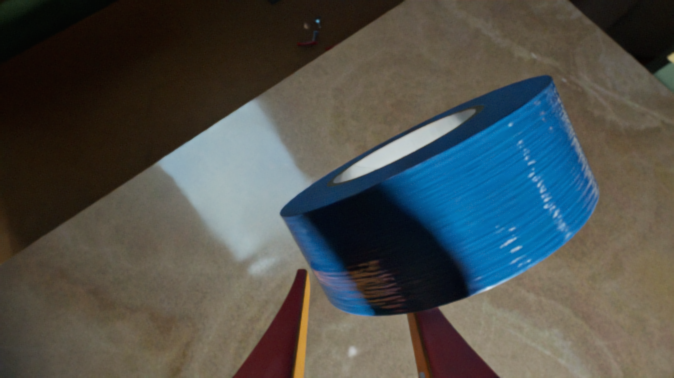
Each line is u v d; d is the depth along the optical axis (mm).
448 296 118
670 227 518
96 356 469
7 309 484
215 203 525
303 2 1510
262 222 518
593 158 547
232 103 1382
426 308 122
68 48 1445
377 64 589
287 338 130
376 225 118
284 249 508
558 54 596
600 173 540
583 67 590
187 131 1349
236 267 501
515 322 483
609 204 527
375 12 1498
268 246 509
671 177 539
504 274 115
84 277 496
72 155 1321
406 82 581
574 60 593
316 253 143
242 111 565
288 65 1428
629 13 1311
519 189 113
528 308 488
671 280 498
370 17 1491
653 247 511
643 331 480
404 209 114
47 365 466
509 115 112
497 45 600
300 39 1461
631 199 529
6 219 1256
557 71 587
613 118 565
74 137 1341
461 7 621
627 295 493
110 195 528
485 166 110
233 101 1384
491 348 474
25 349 471
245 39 1460
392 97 573
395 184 112
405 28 609
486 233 113
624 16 1330
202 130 1351
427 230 114
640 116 566
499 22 613
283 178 536
